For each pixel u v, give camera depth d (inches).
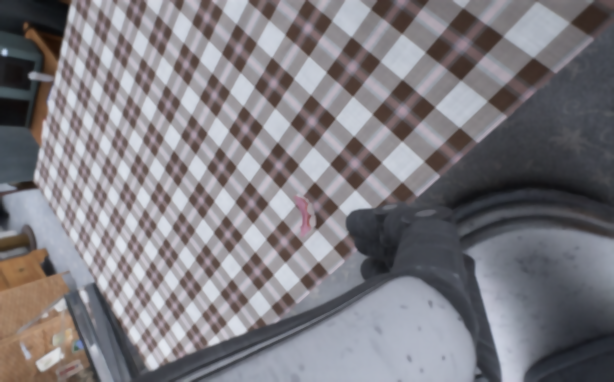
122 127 22.37
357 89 12.99
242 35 15.56
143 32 19.43
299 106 14.56
